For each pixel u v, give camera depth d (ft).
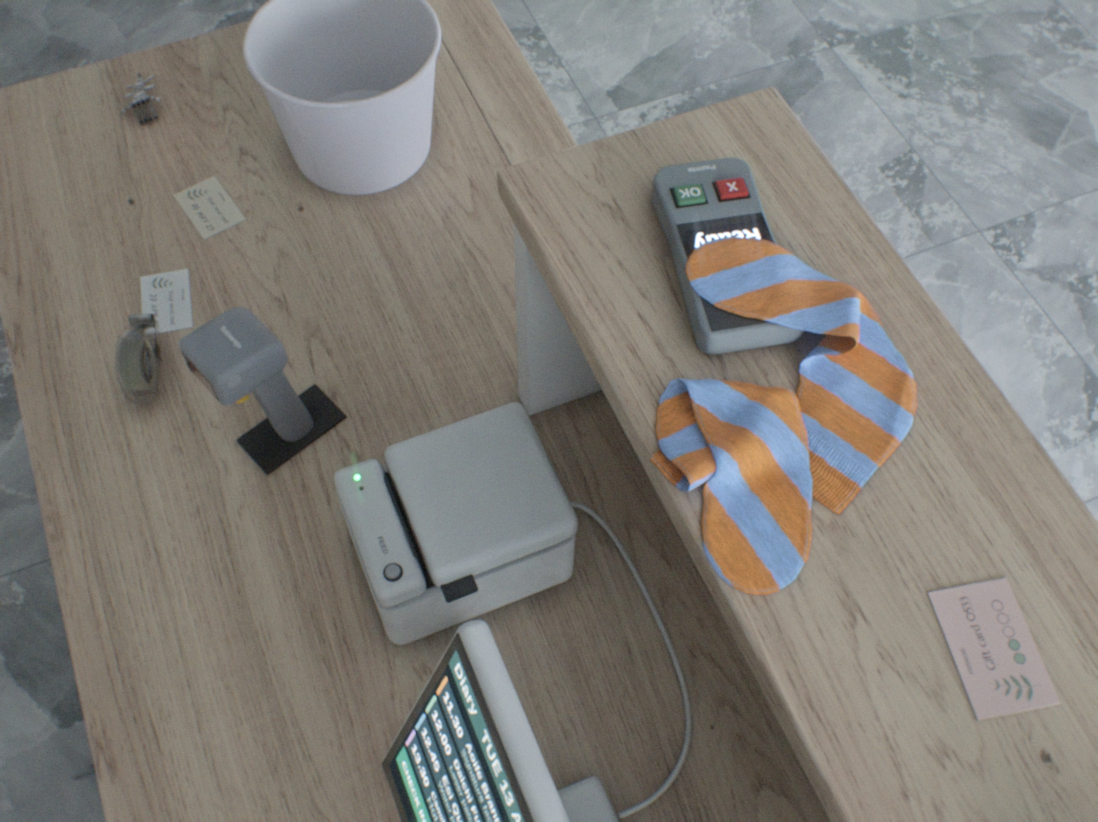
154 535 3.628
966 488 2.480
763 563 2.375
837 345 2.617
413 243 4.273
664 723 3.319
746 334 2.597
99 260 4.223
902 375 2.625
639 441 2.561
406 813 2.894
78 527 3.641
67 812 5.492
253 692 3.360
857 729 2.199
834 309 2.621
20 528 6.298
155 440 3.814
